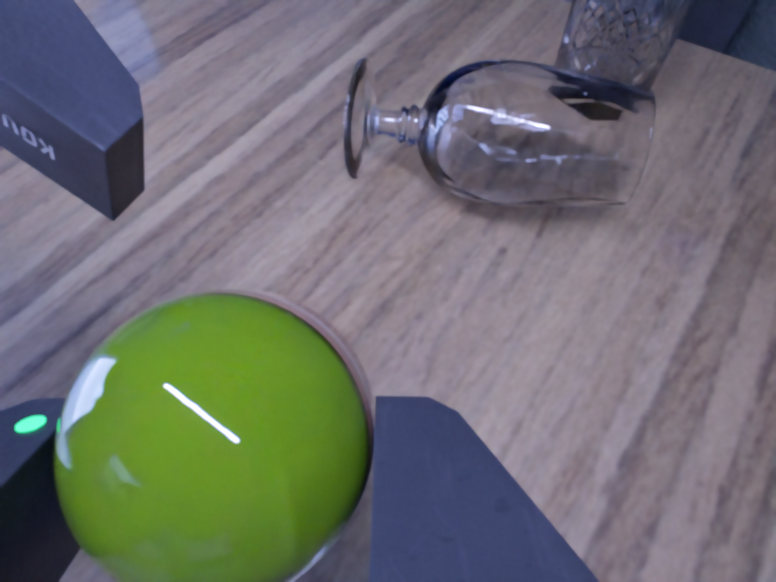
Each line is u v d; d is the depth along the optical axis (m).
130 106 0.093
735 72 0.434
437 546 0.067
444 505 0.074
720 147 0.384
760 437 0.266
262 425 0.075
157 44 0.452
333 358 0.089
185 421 0.072
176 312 0.084
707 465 0.259
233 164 0.372
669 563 0.235
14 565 0.081
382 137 0.389
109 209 0.106
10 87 0.087
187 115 0.401
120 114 0.092
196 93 0.416
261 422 0.075
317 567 0.233
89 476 0.073
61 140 0.093
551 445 0.264
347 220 0.344
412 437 0.088
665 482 0.254
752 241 0.336
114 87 0.093
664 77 0.430
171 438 0.072
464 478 0.079
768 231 0.341
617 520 0.245
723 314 0.306
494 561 0.065
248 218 0.345
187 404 0.073
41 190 0.358
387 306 0.308
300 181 0.363
